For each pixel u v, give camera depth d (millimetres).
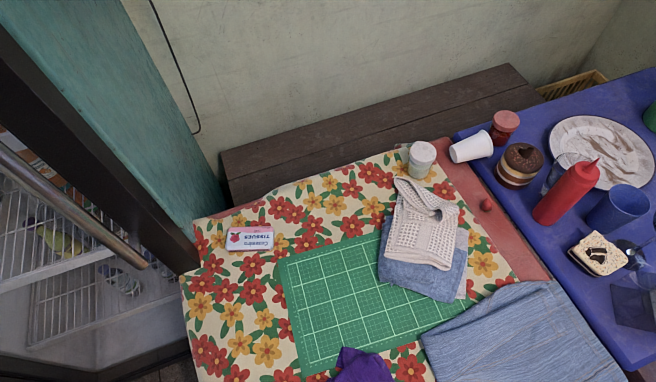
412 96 1445
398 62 1348
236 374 660
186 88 1059
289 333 697
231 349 683
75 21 534
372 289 732
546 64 1695
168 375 1341
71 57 478
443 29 1299
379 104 1429
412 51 1329
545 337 666
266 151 1329
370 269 755
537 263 749
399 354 669
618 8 1554
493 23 1364
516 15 1374
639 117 944
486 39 1418
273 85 1226
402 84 1450
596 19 1564
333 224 817
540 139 920
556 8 1421
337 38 1169
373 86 1401
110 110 554
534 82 1778
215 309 728
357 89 1383
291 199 852
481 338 656
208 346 698
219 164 1438
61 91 435
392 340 680
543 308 682
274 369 665
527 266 747
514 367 647
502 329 665
